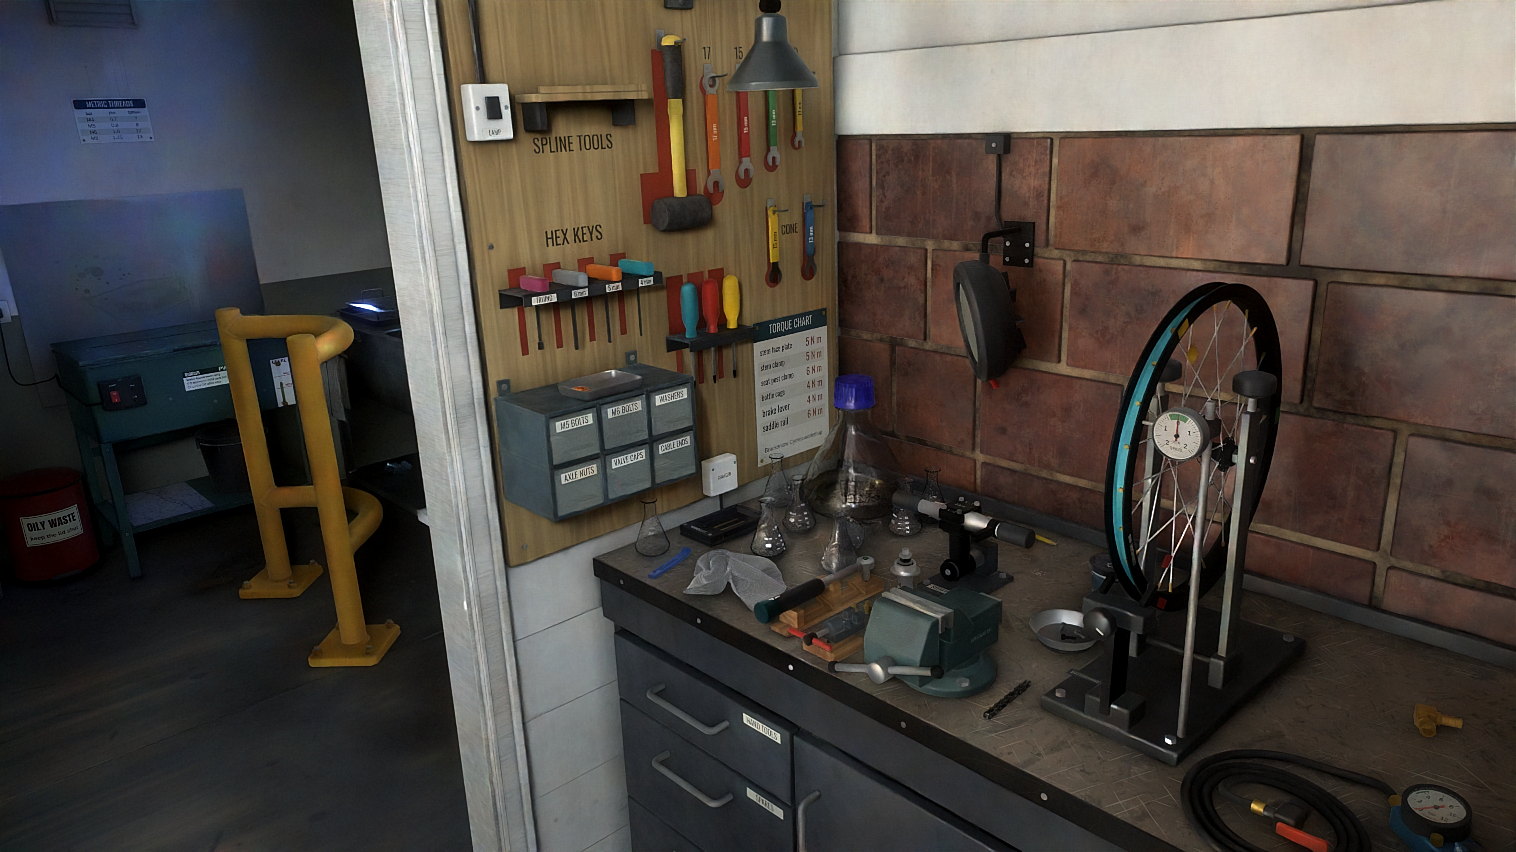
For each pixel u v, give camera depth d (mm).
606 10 1690
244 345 3735
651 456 1737
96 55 4186
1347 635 1534
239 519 4714
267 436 4900
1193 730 1288
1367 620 1554
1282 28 1472
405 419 5345
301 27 4668
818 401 2213
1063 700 1360
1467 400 1416
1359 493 1541
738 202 1957
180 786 2836
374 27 1508
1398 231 1429
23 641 3682
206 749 2995
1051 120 1759
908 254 2052
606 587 1902
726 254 1961
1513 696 1373
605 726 2008
